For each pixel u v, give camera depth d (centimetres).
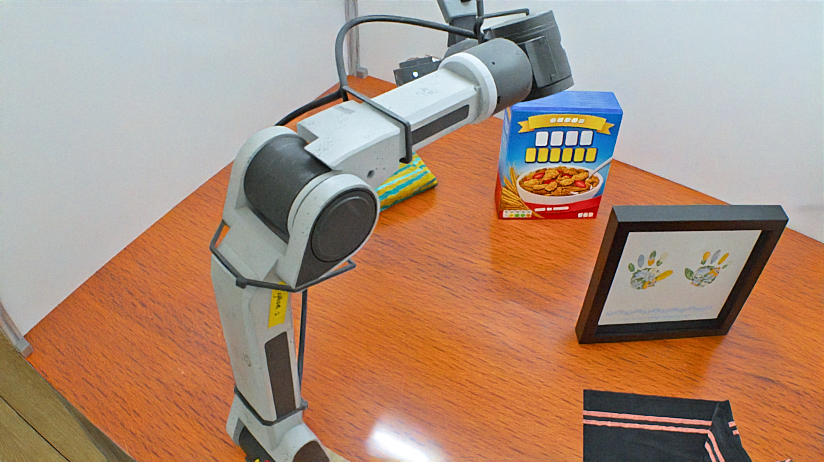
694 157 104.3
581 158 93.0
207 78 98.6
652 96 101.9
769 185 98.8
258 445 55.9
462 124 48.1
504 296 90.0
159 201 99.6
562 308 88.4
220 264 41.8
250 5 100.2
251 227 42.1
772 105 90.3
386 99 45.2
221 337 84.1
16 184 73.5
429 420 75.6
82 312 86.4
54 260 83.9
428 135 45.8
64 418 167.9
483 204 104.3
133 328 84.6
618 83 104.1
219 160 109.2
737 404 76.2
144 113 89.6
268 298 41.9
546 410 76.5
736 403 76.4
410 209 103.2
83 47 75.1
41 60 70.0
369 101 43.9
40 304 83.9
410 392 78.5
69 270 87.2
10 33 64.3
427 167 111.2
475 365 81.5
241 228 42.7
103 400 75.9
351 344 83.7
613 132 89.7
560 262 94.9
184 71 93.5
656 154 108.3
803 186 95.0
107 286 90.2
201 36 93.5
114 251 94.4
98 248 91.1
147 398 76.5
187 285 90.7
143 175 94.3
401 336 84.8
